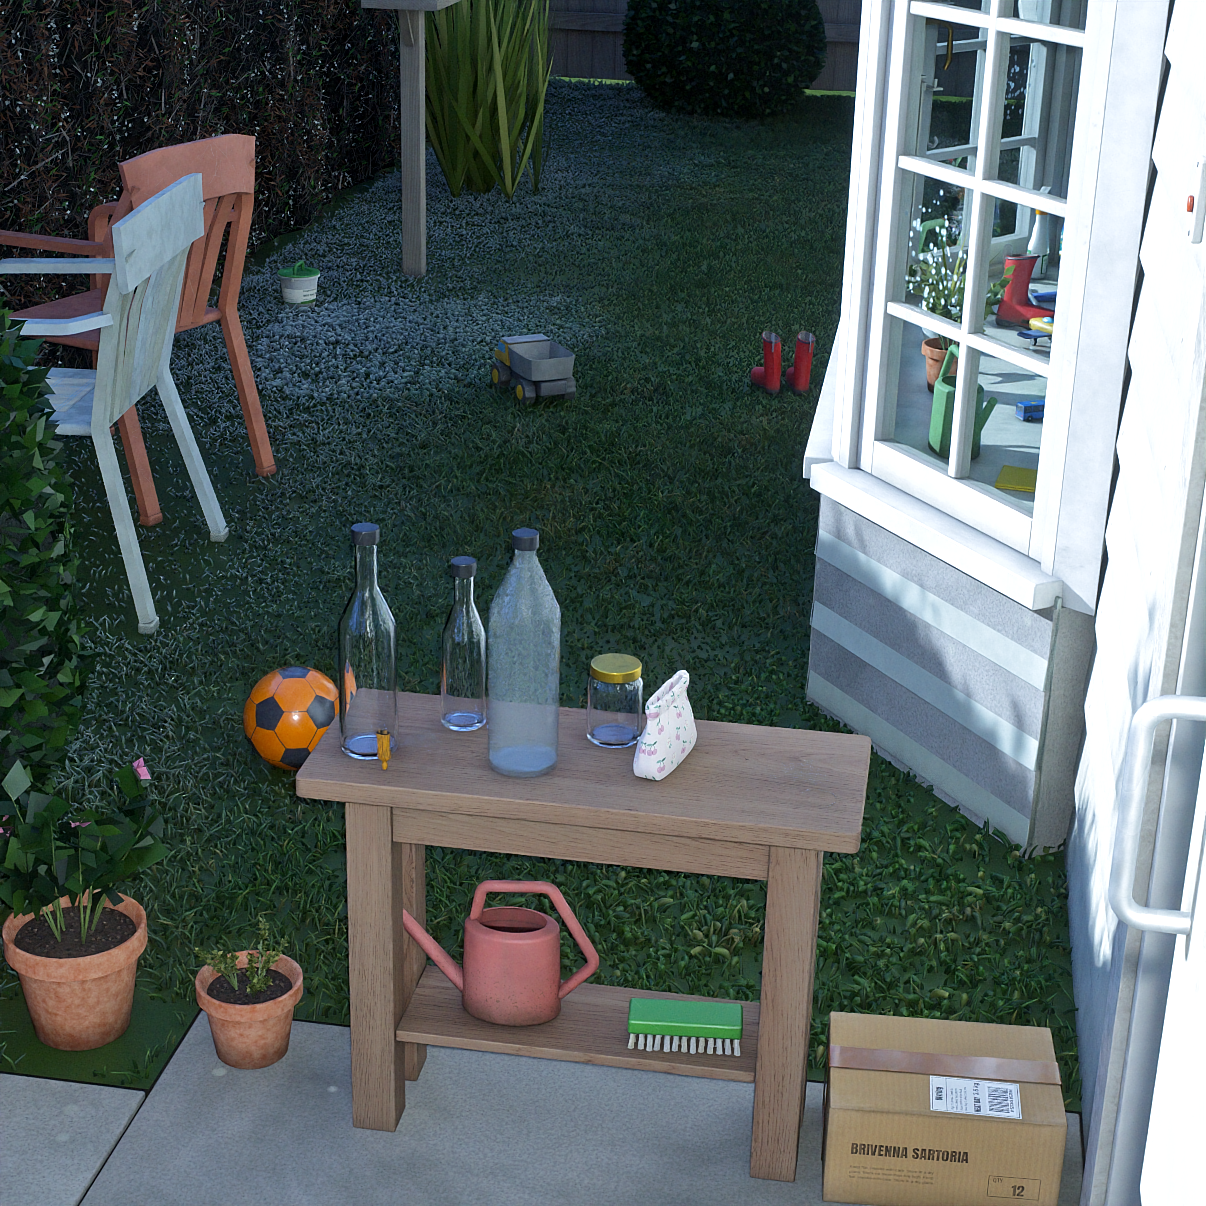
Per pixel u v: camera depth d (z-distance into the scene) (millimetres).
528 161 9537
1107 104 3151
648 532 5019
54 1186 2723
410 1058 2940
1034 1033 2839
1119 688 2986
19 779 2913
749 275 7526
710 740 2735
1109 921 2796
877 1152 2695
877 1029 2839
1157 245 2977
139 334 4460
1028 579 3423
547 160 9562
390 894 2706
